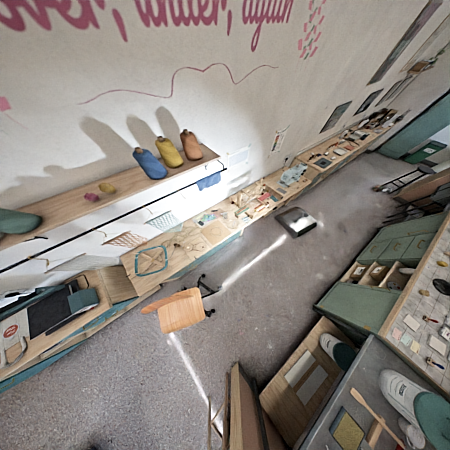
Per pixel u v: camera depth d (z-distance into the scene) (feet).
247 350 4.831
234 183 4.823
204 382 4.406
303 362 4.170
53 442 3.762
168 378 4.438
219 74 1.931
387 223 7.787
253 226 7.522
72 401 4.149
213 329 5.123
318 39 2.407
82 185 2.008
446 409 2.171
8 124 1.251
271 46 2.045
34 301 2.541
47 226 1.636
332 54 2.862
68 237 2.556
